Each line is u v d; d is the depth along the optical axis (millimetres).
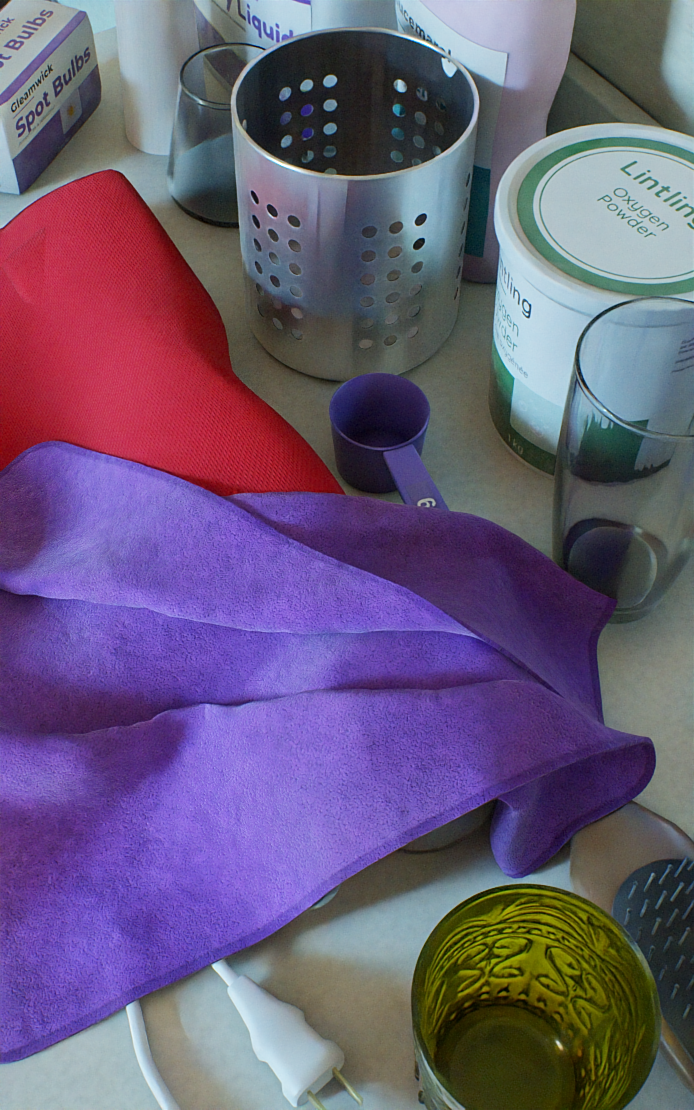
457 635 538
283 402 706
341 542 578
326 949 535
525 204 597
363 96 703
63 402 674
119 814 547
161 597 558
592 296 560
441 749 499
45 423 670
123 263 689
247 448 596
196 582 560
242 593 554
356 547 580
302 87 786
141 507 592
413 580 579
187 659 560
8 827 531
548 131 766
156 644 561
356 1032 516
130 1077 506
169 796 548
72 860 544
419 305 678
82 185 731
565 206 596
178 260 690
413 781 495
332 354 693
